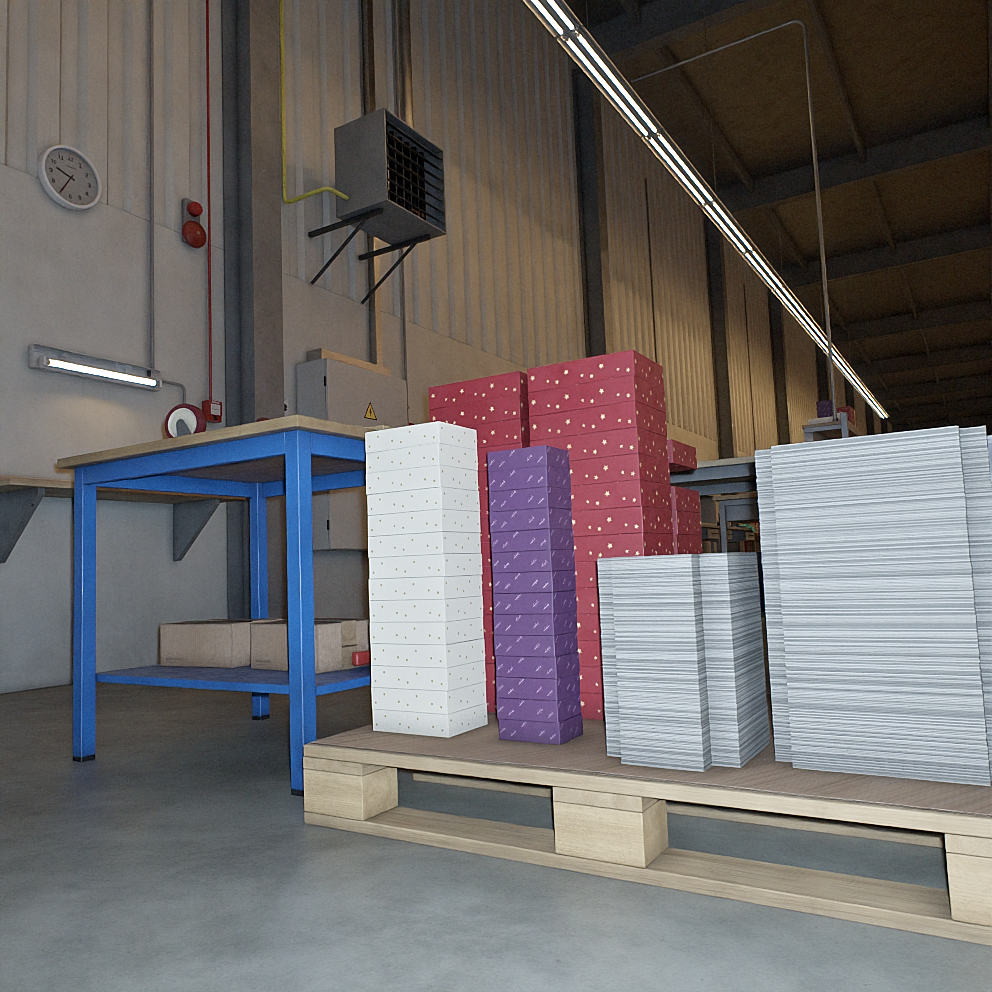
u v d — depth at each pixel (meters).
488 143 7.603
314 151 5.534
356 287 5.741
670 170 7.301
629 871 1.156
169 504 4.289
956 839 0.948
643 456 1.615
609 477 1.622
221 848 1.371
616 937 0.986
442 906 1.097
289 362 5.122
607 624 1.311
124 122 4.277
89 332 3.979
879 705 1.122
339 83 5.818
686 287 12.518
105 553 3.958
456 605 1.546
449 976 0.907
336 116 5.704
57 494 3.649
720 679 1.211
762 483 1.256
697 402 12.574
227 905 1.130
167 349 4.356
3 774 1.983
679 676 1.202
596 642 1.616
